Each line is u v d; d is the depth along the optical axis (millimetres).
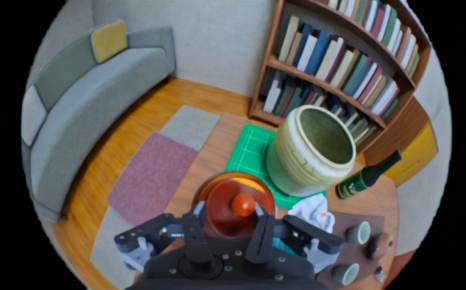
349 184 252
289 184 227
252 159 342
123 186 461
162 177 541
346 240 188
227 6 604
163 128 796
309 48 509
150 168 554
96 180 473
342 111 679
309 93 699
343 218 233
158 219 75
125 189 455
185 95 1046
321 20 480
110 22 507
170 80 1136
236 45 823
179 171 576
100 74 519
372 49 412
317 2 282
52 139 173
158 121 836
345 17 268
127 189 459
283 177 233
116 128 737
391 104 431
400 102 360
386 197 272
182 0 595
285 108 861
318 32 445
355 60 433
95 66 624
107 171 536
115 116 632
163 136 684
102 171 523
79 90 402
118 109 640
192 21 739
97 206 383
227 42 823
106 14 605
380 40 252
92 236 245
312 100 739
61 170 226
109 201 388
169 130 793
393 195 272
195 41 875
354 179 239
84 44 374
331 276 122
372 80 421
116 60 663
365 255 130
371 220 211
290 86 737
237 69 974
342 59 465
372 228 190
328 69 542
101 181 484
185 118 875
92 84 442
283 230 83
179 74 1186
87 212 323
